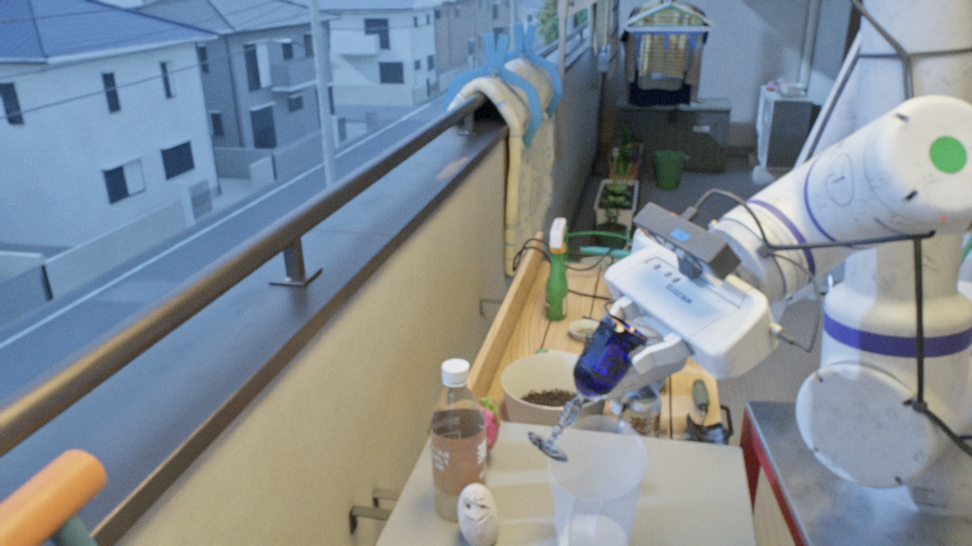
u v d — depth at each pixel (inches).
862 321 32.87
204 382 34.65
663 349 26.21
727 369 24.66
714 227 28.31
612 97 265.65
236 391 33.88
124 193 909.03
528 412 50.61
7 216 868.22
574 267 82.95
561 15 129.21
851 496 41.63
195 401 33.10
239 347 37.90
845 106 37.60
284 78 1305.19
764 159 233.03
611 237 150.78
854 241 23.87
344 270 47.67
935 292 31.94
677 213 206.16
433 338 68.13
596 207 161.38
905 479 33.05
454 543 35.97
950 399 32.88
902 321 31.92
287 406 40.15
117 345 30.14
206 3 1249.77
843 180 23.84
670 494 39.08
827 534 38.86
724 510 37.84
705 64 254.75
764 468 46.62
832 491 42.06
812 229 26.63
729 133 261.64
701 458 41.92
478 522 34.82
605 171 251.35
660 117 243.81
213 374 35.34
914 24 28.95
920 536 38.61
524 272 72.16
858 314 33.08
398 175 70.38
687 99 206.54
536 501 38.74
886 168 21.74
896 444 32.93
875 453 33.80
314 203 47.88
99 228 874.61
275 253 42.34
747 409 50.58
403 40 1917.50
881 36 30.03
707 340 25.00
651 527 36.77
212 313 41.84
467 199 77.49
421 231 62.21
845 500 41.33
